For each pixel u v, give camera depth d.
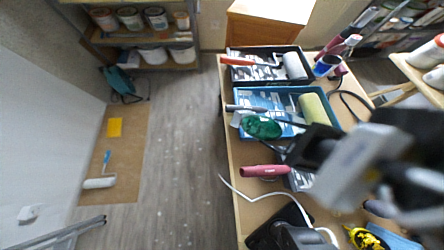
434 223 0.082
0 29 0.745
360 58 1.668
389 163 0.104
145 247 0.965
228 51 0.623
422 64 0.689
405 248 0.365
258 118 0.308
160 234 0.997
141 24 1.290
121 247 0.964
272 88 0.541
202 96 1.540
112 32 1.303
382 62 1.807
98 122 1.357
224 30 1.535
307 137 0.220
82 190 1.114
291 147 0.241
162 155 1.248
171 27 1.346
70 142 1.077
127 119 1.401
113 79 1.219
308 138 0.218
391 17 1.184
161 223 1.026
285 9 0.681
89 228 0.893
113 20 1.245
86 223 0.904
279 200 0.424
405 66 0.716
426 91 0.651
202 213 1.056
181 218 1.041
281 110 0.497
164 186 1.136
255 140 0.500
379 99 0.994
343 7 1.268
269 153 0.488
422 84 0.663
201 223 1.028
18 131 0.790
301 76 0.573
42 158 0.893
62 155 1.013
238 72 0.586
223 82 0.630
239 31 0.768
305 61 0.606
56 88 1.001
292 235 0.283
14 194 0.759
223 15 1.382
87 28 1.293
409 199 0.129
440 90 0.648
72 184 1.072
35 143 0.863
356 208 0.417
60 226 0.972
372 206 0.375
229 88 0.615
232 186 0.441
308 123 0.506
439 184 0.082
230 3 1.283
